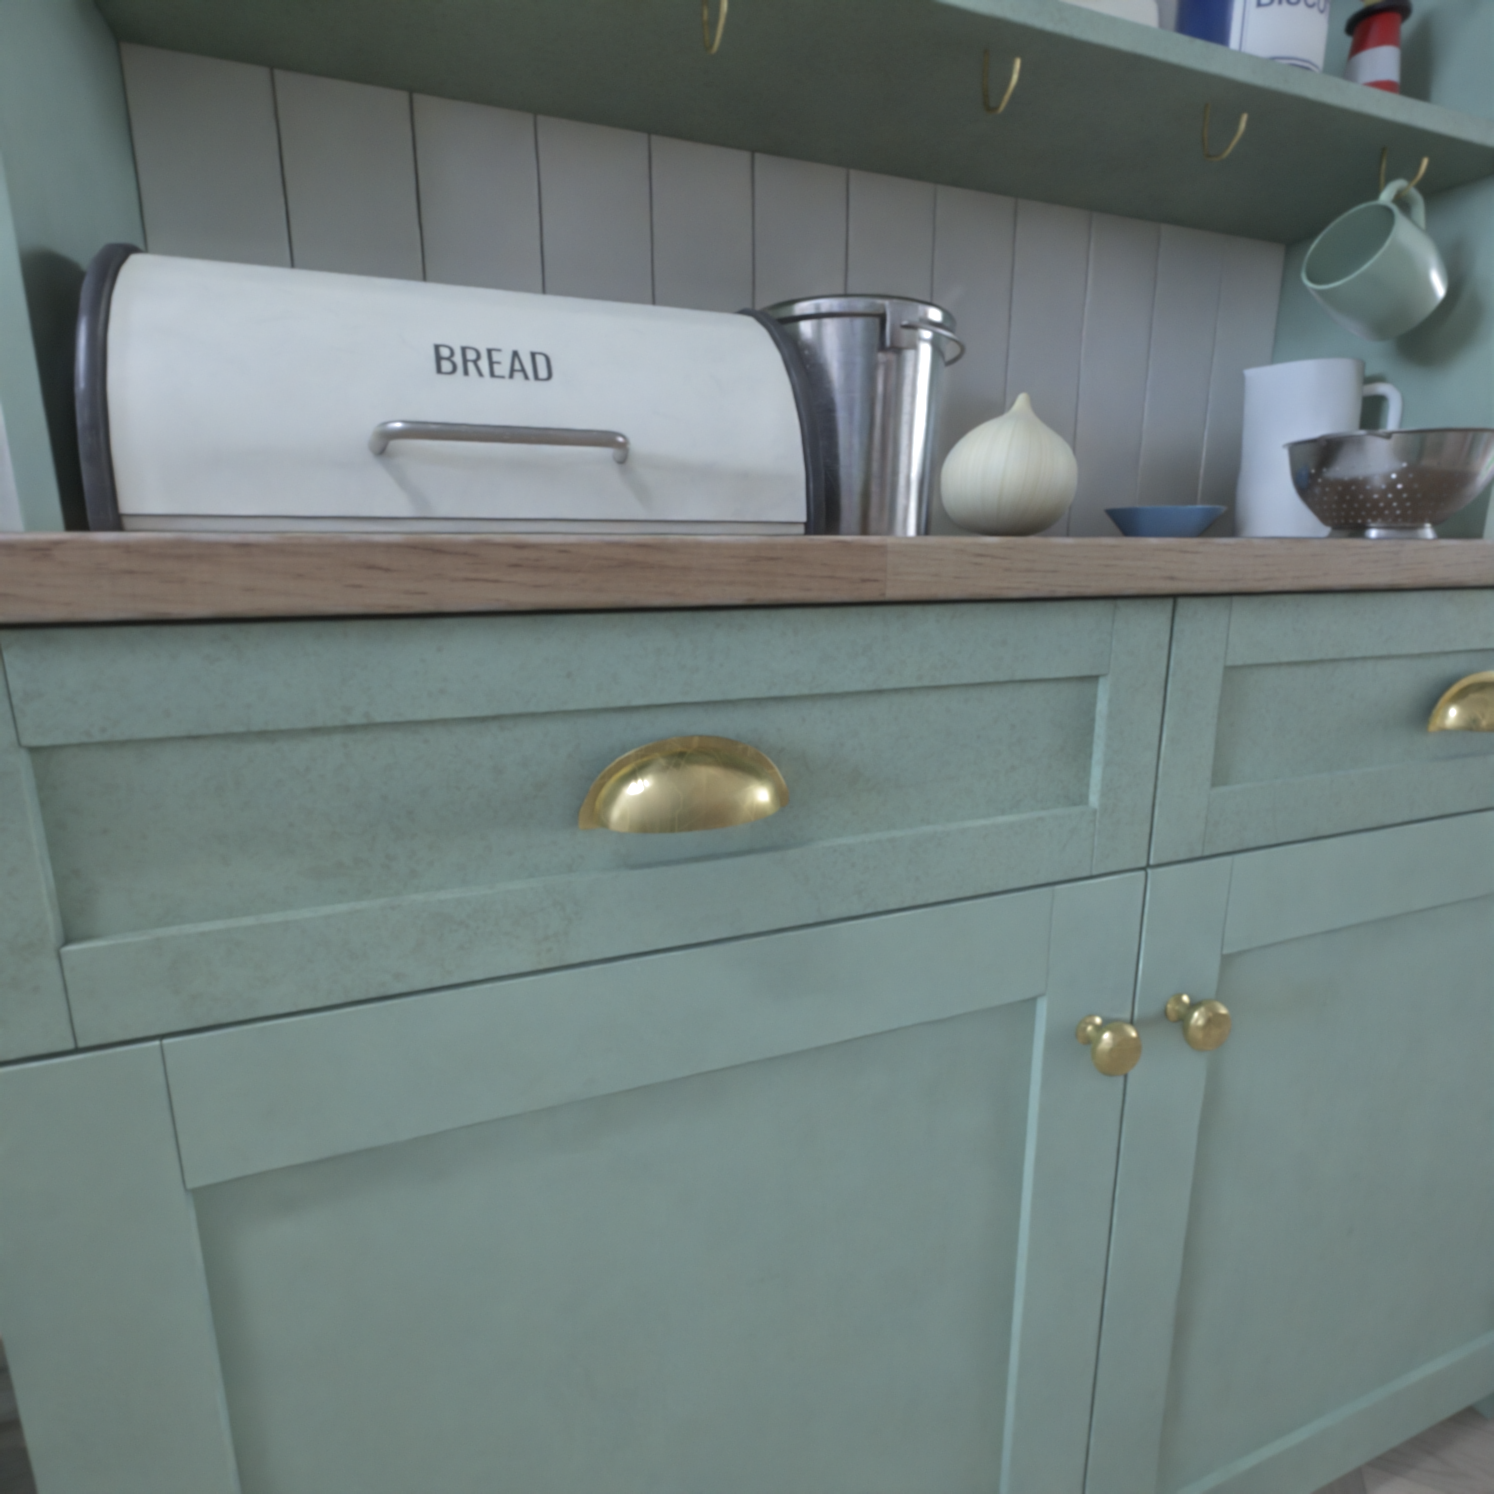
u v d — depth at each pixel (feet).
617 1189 1.471
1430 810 2.043
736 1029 1.463
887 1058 1.628
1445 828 2.079
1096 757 1.652
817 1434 1.759
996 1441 1.968
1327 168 2.629
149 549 0.974
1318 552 1.645
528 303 1.611
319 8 1.848
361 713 1.150
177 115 2.034
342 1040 1.228
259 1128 1.210
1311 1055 2.109
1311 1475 2.466
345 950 1.204
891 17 1.881
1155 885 1.758
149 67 1.999
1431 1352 2.631
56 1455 1.199
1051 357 3.021
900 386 2.074
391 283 1.559
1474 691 1.959
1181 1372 2.177
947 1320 1.830
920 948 1.572
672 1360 1.587
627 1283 1.517
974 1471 1.961
